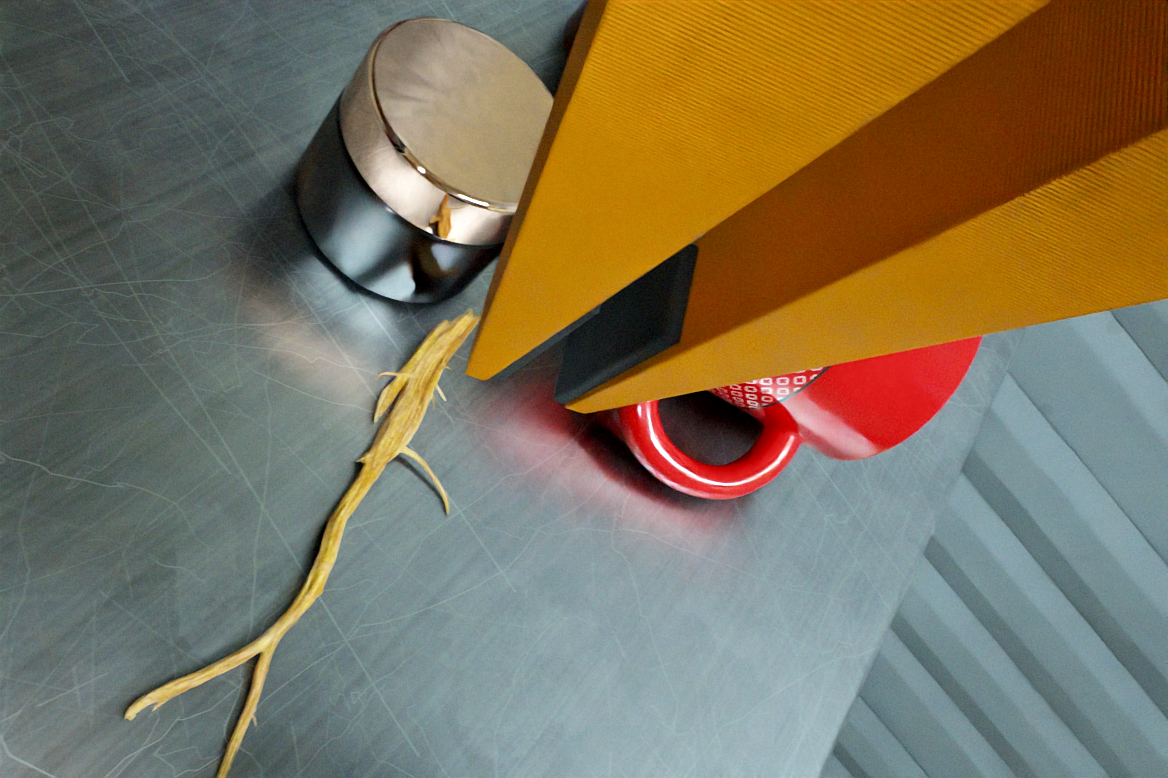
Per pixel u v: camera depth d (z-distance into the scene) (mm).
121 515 214
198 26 282
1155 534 747
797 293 81
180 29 278
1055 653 839
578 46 71
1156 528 744
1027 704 886
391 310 277
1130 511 748
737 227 97
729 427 334
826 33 50
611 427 304
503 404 285
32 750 188
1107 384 709
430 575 249
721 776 272
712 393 314
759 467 307
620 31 54
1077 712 859
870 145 78
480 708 241
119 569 210
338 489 245
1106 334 696
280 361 251
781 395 293
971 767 958
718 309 95
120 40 266
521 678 251
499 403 284
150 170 254
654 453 293
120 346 230
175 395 232
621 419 295
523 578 264
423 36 257
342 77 304
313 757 215
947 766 975
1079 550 778
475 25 350
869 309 80
